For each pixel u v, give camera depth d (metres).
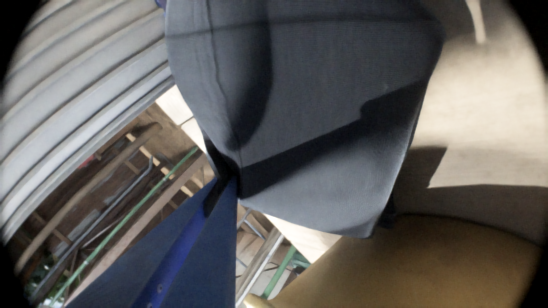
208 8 0.070
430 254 0.108
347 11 0.057
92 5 0.100
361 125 0.070
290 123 0.080
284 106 0.077
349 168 0.081
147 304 0.058
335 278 0.123
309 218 0.105
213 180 0.127
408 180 0.128
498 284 0.085
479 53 0.069
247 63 0.074
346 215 0.097
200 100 0.093
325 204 0.095
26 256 1.750
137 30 0.116
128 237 1.713
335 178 0.085
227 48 0.073
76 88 0.101
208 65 0.080
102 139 0.135
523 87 0.067
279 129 0.084
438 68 0.081
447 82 0.082
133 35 0.115
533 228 0.099
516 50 0.061
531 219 0.097
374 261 0.119
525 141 0.078
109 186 3.447
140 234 3.658
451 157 0.103
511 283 0.084
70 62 0.095
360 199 0.089
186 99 0.098
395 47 0.058
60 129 0.101
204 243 0.075
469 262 0.097
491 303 0.079
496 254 0.097
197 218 0.097
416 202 0.137
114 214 3.076
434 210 0.133
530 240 0.104
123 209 3.539
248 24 0.066
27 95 0.084
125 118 0.143
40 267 6.607
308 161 0.086
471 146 0.093
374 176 0.081
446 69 0.079
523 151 0.081
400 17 0.055
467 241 0.107
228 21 0.068
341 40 0.060
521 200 0.094
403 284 0.099
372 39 0.058
